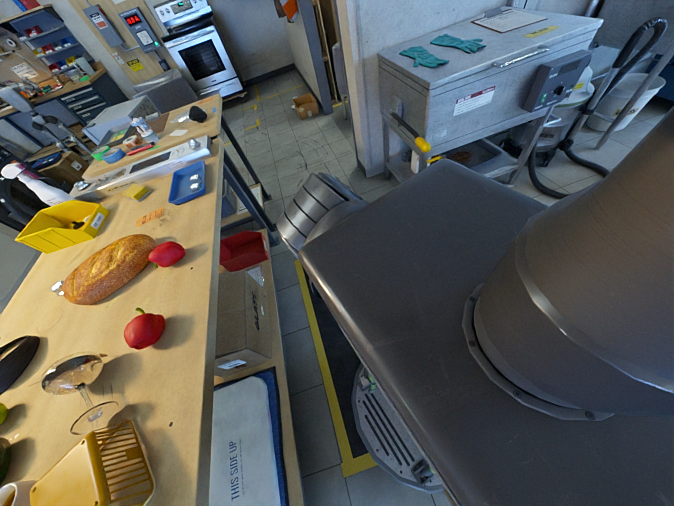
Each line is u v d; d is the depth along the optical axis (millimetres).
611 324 52
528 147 1486
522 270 72
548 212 69
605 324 53
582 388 69
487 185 177
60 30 3385
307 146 2701
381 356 124
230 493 879
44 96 3340
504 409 101
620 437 90
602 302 51
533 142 1459
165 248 708
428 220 169
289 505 846
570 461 89
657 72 1351
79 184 1119
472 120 1202
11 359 620
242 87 3828
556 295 62
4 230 1862
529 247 72
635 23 1391
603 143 1704
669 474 82
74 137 3642
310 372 1280
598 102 1435
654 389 53
